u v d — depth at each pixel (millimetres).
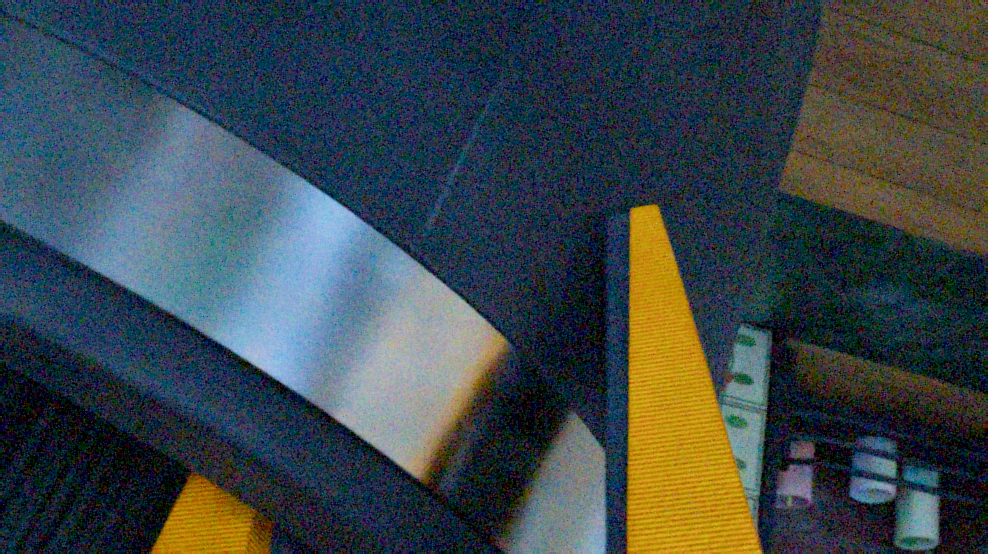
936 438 2289
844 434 2324
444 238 87
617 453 85
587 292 97
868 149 1765
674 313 90
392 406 80
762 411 2140
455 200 88
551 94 98
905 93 1652
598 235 99
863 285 2058
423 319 84
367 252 82
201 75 80
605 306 94
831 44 1594
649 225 97
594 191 99
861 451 2185
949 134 1710
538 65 98
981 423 2438
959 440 2293
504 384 88
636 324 90
